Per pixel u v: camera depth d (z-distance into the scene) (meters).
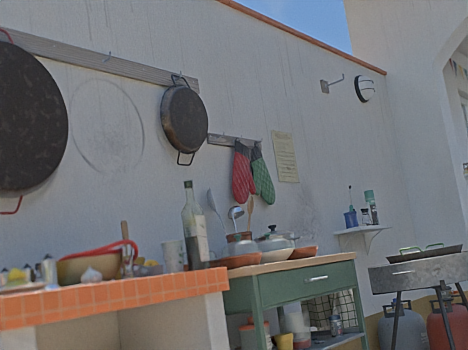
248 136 3.022
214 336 1.832
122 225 2.102
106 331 2.054
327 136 3.739
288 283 2.115
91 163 2.161
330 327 2.512
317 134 3.635
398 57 4.724
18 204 1.863
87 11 2.309
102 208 2.157
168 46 2.661
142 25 2.550
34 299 1.342
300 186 3.334
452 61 6.607
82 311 1.437
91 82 2.246
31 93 1.909
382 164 4.360
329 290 2.337
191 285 1.764
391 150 4.563
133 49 2.472
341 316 2.687
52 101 1.969
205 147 2.718
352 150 3.993
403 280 2.610
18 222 1.873
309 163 3.475
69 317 1.404
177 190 2.502
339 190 3.711
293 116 3.443
